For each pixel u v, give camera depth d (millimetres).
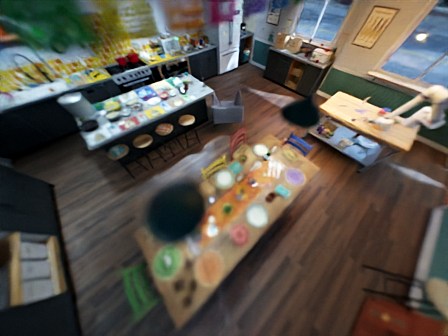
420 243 2175
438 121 2042
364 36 3140
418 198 2581
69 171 2820
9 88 2726
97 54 3204
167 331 1643
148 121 2300
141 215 2363
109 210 2403
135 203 2475
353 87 3750
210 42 4396
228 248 1473
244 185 1517
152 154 3078
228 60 4819
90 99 3146
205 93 2758
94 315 1709
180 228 622
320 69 3601
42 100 192
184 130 3092
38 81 2900
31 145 2989
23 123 2718
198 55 4116
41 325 1368
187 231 638
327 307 1769
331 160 3039
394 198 2576
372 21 2951
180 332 1639
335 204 2502
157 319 1696
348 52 3466
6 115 2525
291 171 2000
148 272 1944
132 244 2128
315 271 1969
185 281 1322
